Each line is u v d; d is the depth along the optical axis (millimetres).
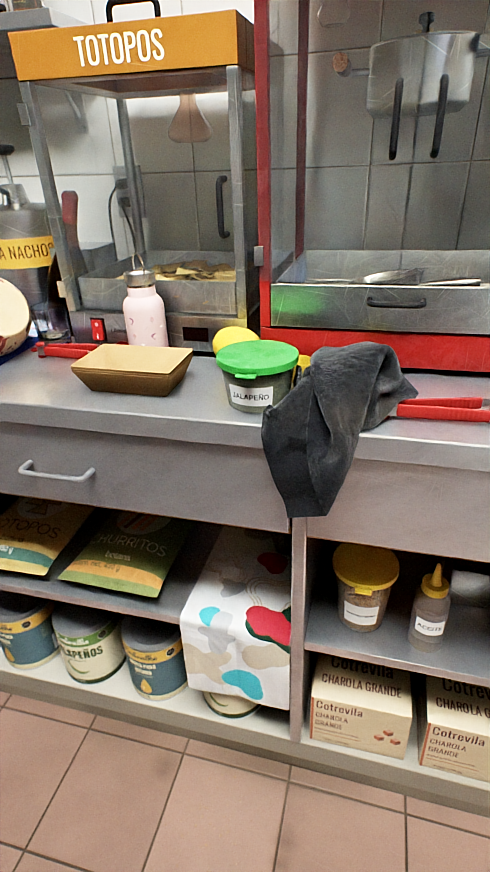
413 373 844
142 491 837
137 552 1088
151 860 1017
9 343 930
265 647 982
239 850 1025
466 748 992
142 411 755
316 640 954
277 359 707
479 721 983
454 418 678
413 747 1089
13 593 1284
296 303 825
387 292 780
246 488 777
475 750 988
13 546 1133
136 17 1062
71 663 1214
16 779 1158
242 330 851
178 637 1142
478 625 972
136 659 1137
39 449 851
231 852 1023
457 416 675
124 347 876
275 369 686
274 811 1081
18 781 1154
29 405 795
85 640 1167
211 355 957
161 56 733
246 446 727
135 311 850
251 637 979
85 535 1247
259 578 1097
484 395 760
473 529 708
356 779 1117
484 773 1014
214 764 1167
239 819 1071
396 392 733
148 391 794
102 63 757
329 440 668
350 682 1061
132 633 1161
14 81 1185
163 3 1039
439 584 867
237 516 809
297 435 683
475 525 704
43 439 837
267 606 1029
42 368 928
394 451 669
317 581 1085
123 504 863
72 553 1191
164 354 858
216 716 1162
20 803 1115
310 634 967
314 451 674
